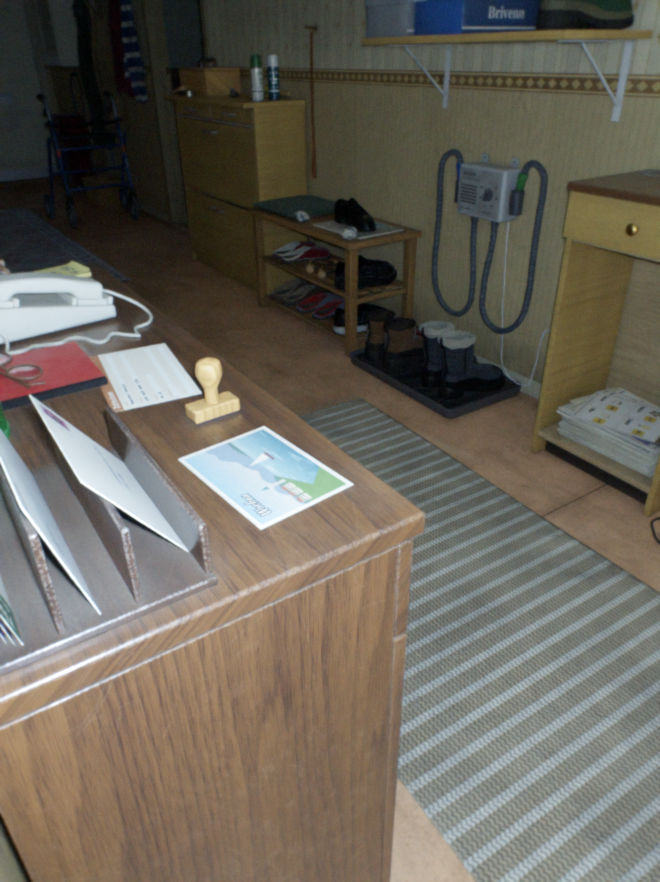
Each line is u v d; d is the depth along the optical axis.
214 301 3.443
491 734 1.240
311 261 2.924
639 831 1.083
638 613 1.499
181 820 0.578
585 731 1.242
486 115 2.268
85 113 5.717
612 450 1.898
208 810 0.593
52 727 0.453
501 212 2.233
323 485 0.622
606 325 2.019
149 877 0.587
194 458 0.666
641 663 1.378
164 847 0.581
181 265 4.038
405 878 1.031
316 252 3.117
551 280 2.239
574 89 1.969
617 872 1.029
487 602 1.536
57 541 0.486
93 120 5.534
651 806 1.118
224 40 3.600
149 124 4.854
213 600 0.494
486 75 2.220
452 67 2.332
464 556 1.676
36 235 4.746
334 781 0.695
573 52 1.938
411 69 2.499
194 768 0.557
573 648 1.415
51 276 0.956
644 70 1.783
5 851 0.528
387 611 0.616
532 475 1.999
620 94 1.852
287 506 0.594
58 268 1.242
